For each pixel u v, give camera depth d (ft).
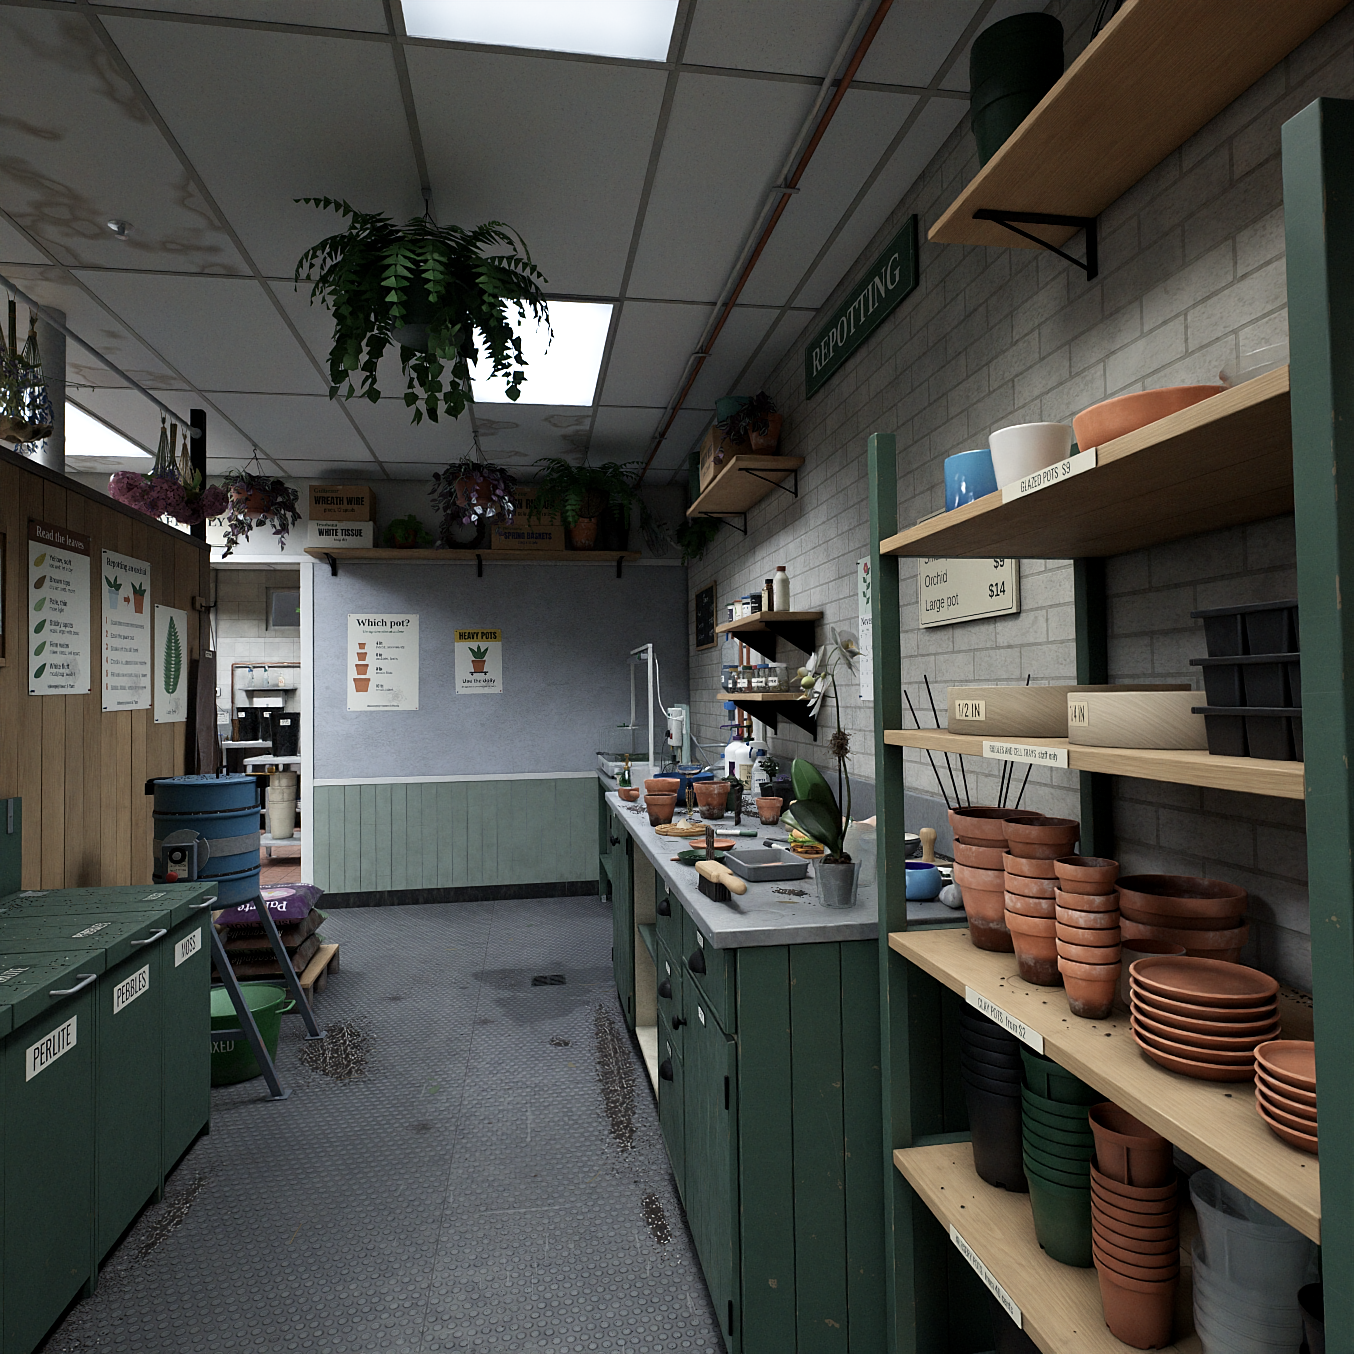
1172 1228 3.637
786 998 5.494
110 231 8.987
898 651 5.387
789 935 5.491
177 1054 8.347
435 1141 8.931
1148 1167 3.643
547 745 19.705
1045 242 5.658
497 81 6.880
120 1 6.037
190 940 8.689
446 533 16.277
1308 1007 3.980
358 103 7.110
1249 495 3.848
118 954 7.015
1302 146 2.422
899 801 5.357
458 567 19.519
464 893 19.300
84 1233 6.588
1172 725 3.347
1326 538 2.362
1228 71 4.345
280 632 32.538
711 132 7.547
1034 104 5.232
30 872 9.331
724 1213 5.593
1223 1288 4.012
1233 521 4.455
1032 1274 4.128
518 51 6.503
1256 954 4.487
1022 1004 4.073
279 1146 8.879
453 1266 6.968
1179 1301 3.932
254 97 7.020
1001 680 6.881
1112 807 5.585
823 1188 5.493
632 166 8.016
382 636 19.209
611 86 6.956
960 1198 4.752
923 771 8.261
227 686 32.168
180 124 7.335
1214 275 4.715
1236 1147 2.786
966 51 6.634
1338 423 2.344
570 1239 7.291
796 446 12.044
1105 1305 3.758
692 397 14.312
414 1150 8.760
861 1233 5.522
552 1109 9.582
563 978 14.003
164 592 12.851
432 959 15.120
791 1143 5.470
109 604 11.127
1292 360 2.461
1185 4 3.913
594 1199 7.863
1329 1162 2.372
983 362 7.103
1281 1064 2.878
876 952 5.597
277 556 18.902
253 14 6.169
